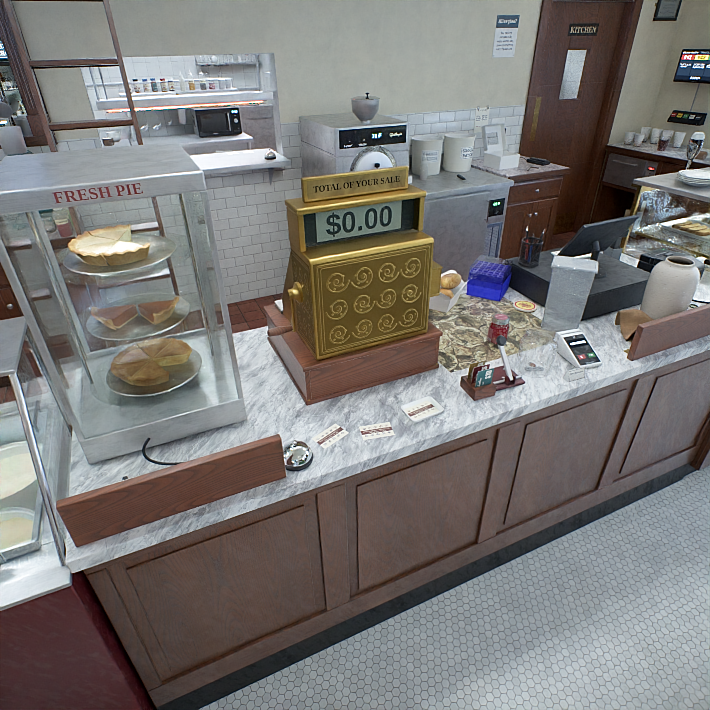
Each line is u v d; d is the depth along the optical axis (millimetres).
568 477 1844
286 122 3512
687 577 1920
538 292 1894
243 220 3729
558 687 1602
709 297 1940
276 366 1575
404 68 3672
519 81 4124
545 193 4017
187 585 1258
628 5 4239
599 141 4806
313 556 1431
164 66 8210
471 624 1779
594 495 2007
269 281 4068
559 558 1999
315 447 1256
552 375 1508
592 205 5164
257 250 3894
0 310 2776
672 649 1695
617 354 1602
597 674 1633
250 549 1291
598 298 1764
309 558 1418
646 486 2200
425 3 3508
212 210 3599
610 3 4179
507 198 3775
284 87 3394
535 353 1615
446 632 1757
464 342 1680
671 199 4376
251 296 4067
